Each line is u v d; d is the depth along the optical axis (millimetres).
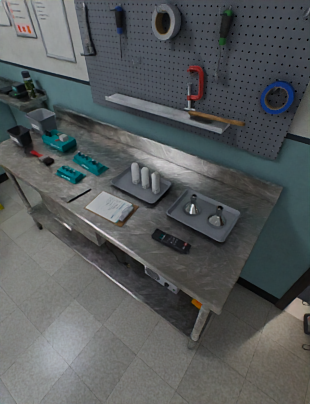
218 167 1211
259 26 782
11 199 2538
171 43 998
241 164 1161
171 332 1545
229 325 1564
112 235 1025
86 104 1642
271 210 1104
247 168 1154
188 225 1025
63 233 1849
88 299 1722
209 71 969
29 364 1436
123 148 1534
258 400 1284
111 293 1751
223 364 1407
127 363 1426
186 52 981
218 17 838
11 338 1544
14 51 1811
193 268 899
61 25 1347
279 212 1186
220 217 1014
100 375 1386
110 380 1367
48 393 1332
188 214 1086
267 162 1071
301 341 1482
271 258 1408
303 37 731
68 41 1387
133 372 1392
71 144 1546
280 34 761
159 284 1521
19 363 1441
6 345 1515
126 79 1263
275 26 757
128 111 1397
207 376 1367
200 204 1140
